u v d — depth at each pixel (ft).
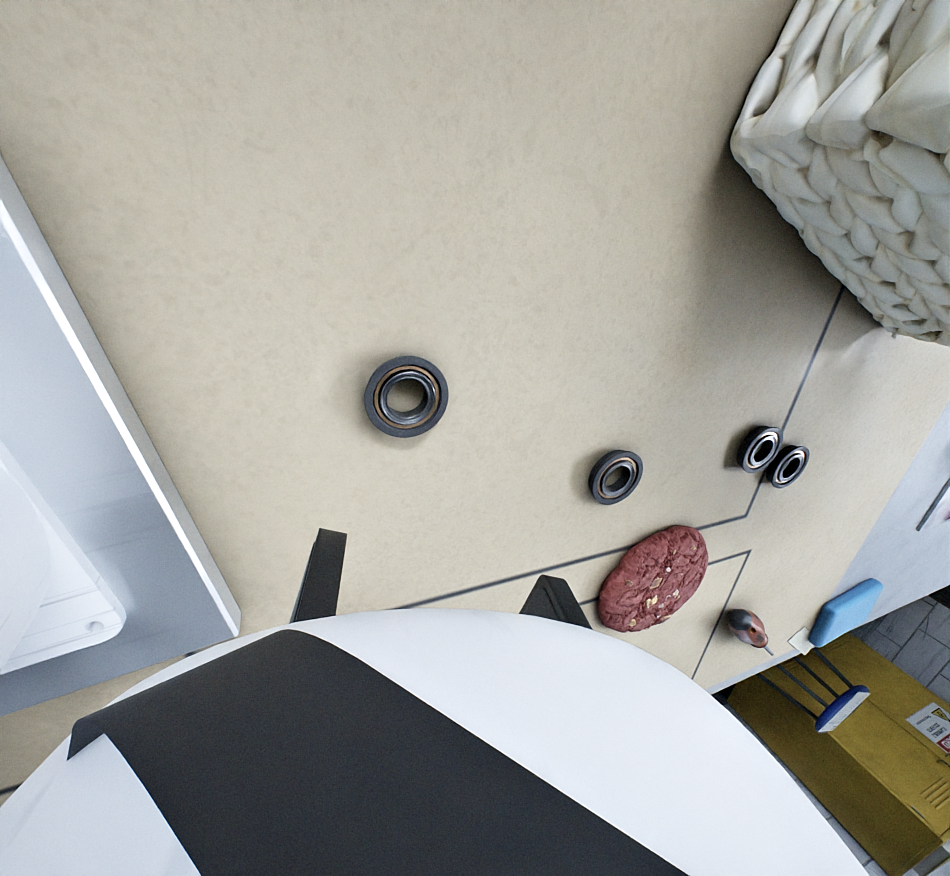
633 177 0.563
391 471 0.628
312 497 0.599
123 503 0.462
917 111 0.391
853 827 7.615
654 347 0.710
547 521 0.805
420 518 0.688
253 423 0.523
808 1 0.517
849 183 0.530
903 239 0.589
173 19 0.353
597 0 0.458
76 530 0.457
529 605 0.244
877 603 1.846
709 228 0.644
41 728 0.603
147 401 0.470
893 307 0.774
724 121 0.575
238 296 0.458
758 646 1.358
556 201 0.539
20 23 0.325
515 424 0.674
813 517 1.223
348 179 0.447
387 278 0.506
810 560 1.354
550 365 0.648
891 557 1.643
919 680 9.412
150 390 0.467
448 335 0.566
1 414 0.388
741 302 0.737
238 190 0.418
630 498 0.868
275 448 0.547
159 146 0.384
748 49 0.543
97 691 0.610
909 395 1.110
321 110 0.414
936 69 0.385
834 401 0.989
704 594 1.185
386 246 0.490
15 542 0.386
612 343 0.673
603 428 0.750
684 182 0.594
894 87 0.413
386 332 0.534
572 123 0.505
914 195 0.508
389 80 0.423
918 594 2.028
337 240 0.469
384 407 0.553
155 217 0.404
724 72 0.545
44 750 0.621
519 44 0.450
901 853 6.978
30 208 0.371
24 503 0.406
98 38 0.343
